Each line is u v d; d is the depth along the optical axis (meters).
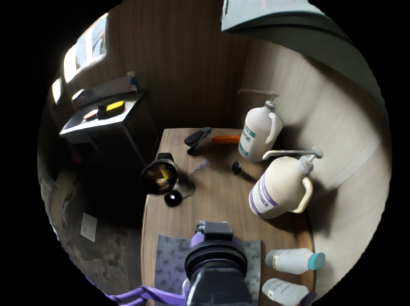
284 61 0.432
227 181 0.516
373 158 0.114
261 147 0.498
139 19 0.500
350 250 0.104
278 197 0.281
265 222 0.410
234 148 0.632
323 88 0.263
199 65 0.999
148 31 0.639
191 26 0.682
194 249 0.103
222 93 1.258
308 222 0.320
